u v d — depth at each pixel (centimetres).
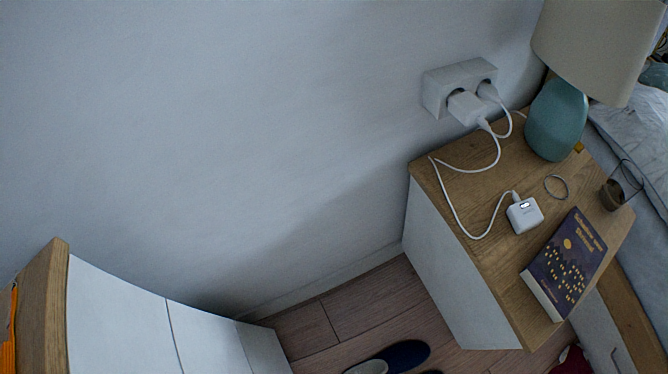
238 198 38.7
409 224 64.0
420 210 52.8
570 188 37.5
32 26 7.6
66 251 17.4
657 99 32.2
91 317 17.6
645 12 9.7
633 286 36.1
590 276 26.4
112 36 13.7
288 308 89.4
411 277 88.6
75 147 18.4
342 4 22.3
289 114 31.4
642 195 34.2
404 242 75.8
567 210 35.6
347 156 42.4
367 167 46.9
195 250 43.5
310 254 64.5
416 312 81.9
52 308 12.4
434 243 52.8
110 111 18.8
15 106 10.4
